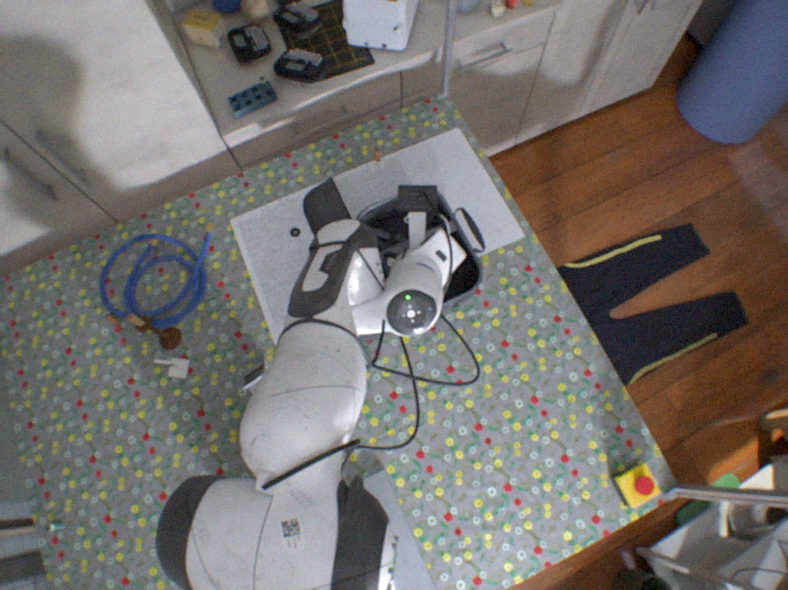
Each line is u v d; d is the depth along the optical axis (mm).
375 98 1467
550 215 2110
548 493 1012
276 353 529
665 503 1694
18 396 1134
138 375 1140
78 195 1246
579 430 1053
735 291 1953
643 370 1854
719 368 1850
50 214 1253
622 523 982
